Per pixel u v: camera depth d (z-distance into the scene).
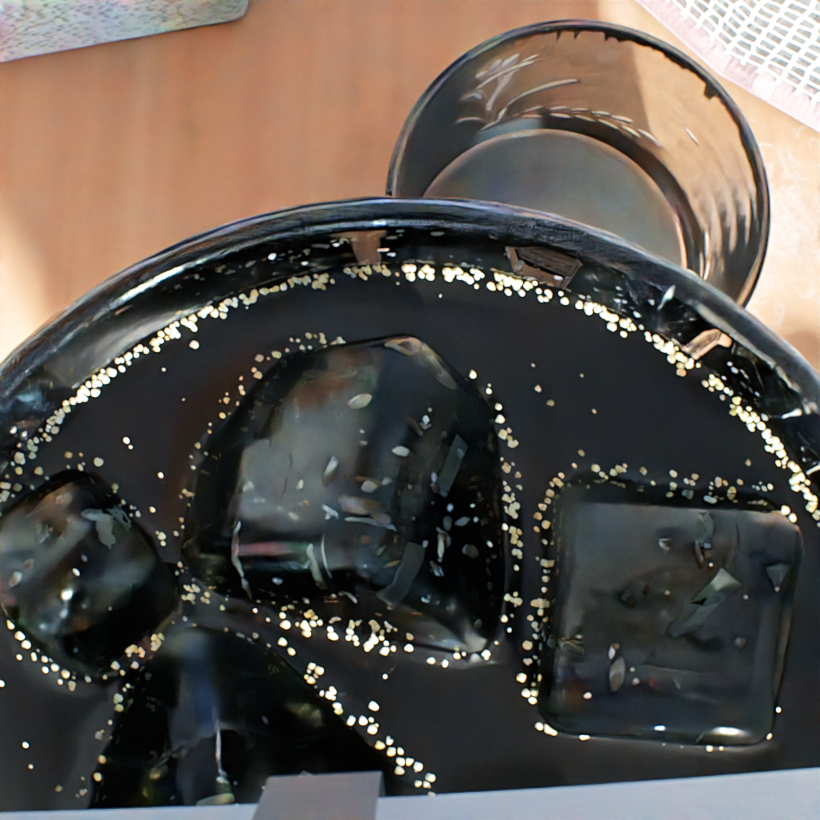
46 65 0.282
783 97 0.275
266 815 0.055
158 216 0.280
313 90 0.282
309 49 0.282
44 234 0.280
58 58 0.282
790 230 0.280
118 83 0.282
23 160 0.281
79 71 0.282
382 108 0.281
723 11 0.279
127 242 0.280
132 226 0.280
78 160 0.281
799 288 0.279
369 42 0.282
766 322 0.279
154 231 0.280
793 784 0.058
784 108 0.277
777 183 0.280
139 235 0.280
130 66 0.282
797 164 0.280
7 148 0.281
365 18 0.282
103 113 0.281
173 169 0.281
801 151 0.280
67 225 0.280
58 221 0.280
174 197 0.281
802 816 0.055
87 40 0.277
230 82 0.282
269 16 0.282
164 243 0.280
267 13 0.282
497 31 0.282
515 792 0.059
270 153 0.281
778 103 0.277
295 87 0.282
